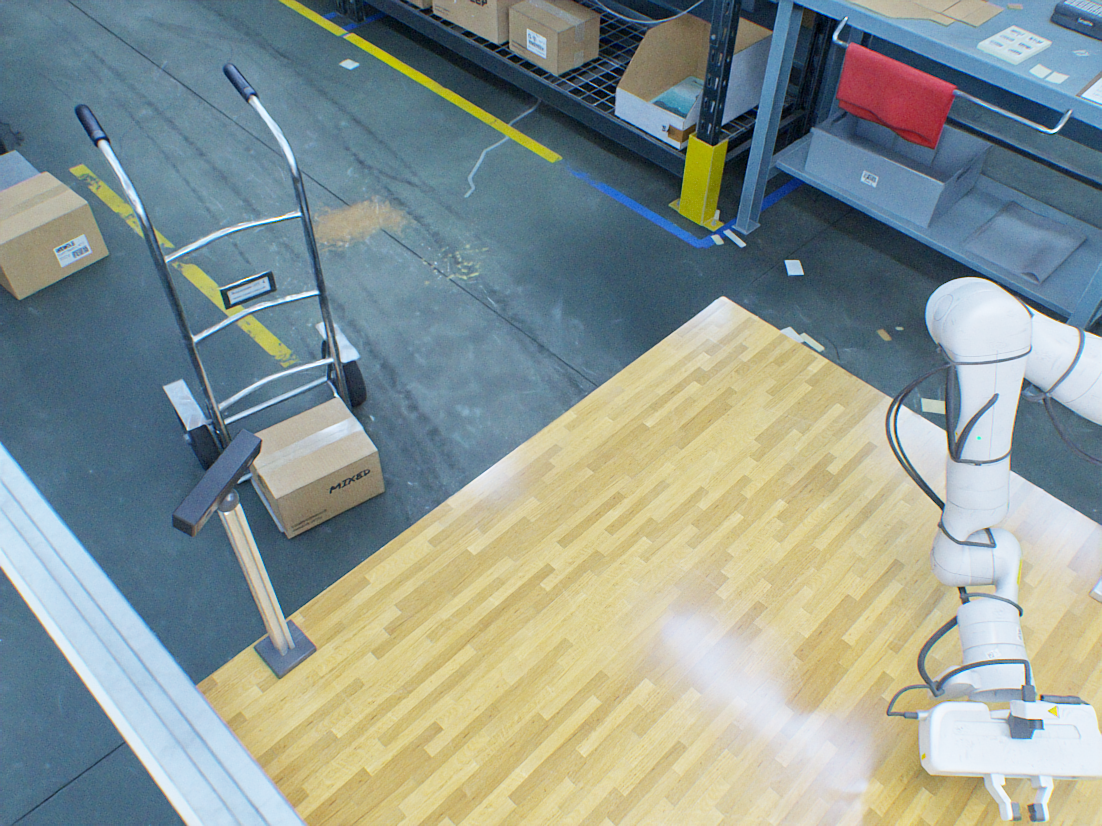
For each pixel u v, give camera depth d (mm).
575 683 1249
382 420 2557
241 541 1061
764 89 2796
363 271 2971
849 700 1243
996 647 1103
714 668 1269
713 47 2765
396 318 2830
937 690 1098
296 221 3134
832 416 1581
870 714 1231
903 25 2326
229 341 2746
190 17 4071
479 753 1183
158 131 3472
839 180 2919
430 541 1393
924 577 1374
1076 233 2765
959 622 1151
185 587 2197
